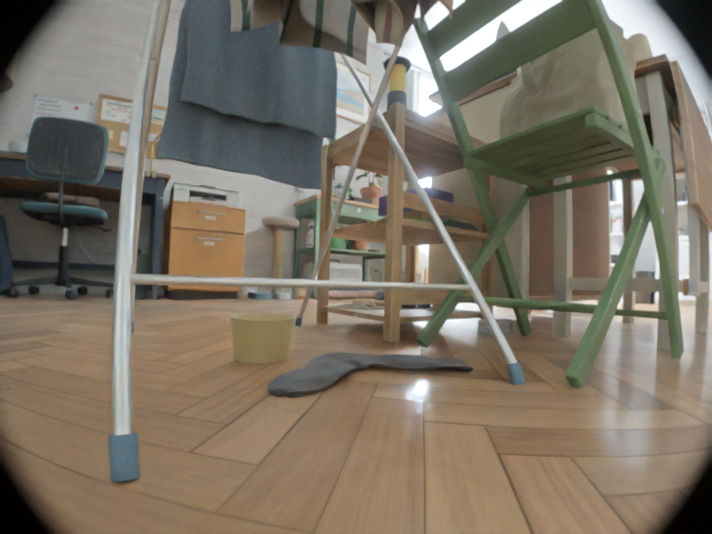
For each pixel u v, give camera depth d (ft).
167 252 6.998
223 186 8.790
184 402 1.284
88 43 6.899
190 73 2.258
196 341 2.525
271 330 1.955
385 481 0.819
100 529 0.555
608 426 1.118
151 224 7.616
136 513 0.626
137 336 2.582
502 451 0.974
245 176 9.115
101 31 7.037
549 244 3.779
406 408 1.327
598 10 1.655
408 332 3.356
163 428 1.041
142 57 1.627
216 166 2.470
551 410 1.301
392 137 2.531
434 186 4.572
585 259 4.367
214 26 2.328
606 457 0.900
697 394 1.370
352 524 0.655
